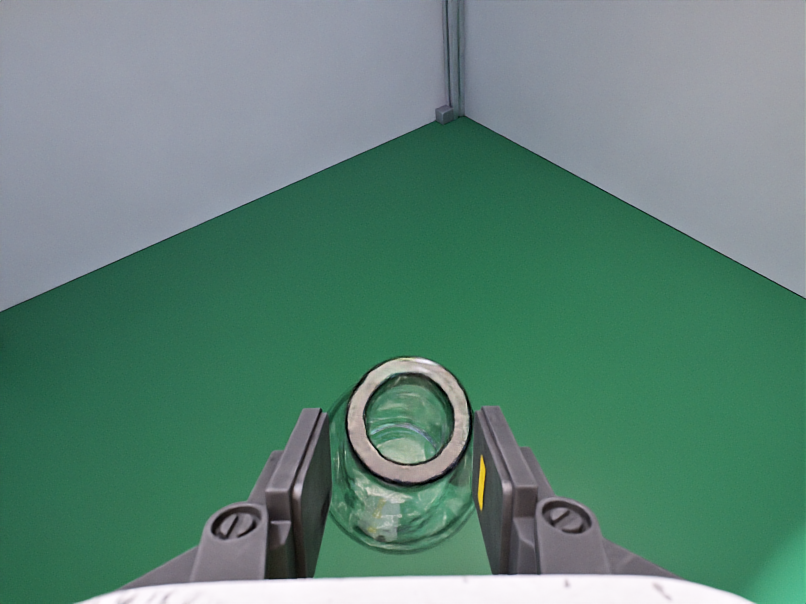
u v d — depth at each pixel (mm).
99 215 921
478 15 1034
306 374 738
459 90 1208
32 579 573
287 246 966
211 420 700
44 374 800
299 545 95
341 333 788
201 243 1006
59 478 663
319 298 851
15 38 697
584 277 812
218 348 796
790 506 534
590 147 948
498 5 970
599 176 965
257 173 1061
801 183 654
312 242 965
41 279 933
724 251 807
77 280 967
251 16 859
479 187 1032
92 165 860
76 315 894
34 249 892
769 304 729
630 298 769
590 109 901
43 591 562
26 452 698
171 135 906
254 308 852
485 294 811
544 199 976
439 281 846
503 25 985
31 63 725
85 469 668
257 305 857
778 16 584
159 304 889
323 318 816
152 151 904
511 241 898
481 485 117
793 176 659
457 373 707
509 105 1094
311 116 1051
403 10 1021
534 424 637
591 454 600
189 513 607
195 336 821
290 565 91
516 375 693
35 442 708
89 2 719
